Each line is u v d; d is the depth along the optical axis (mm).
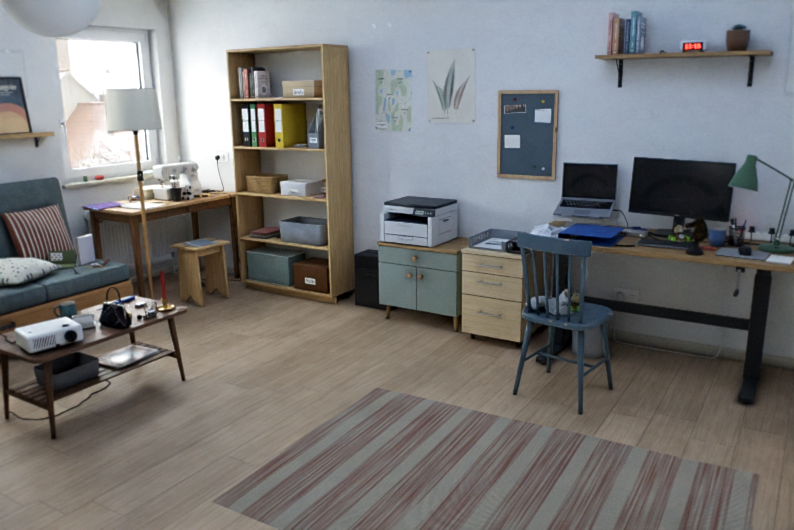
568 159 4311
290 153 5443
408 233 4548
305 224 5164
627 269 4263
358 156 5142
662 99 3945
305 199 5088
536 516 2562
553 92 4253
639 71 3978
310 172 5378
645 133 4035
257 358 4156
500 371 3914
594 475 2829
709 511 2566
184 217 6272
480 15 4411
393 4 4720
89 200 5425
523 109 4384
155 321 3567
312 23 5104
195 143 6019
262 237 5437
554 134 4307
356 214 5265
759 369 3612
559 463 2925
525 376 3840
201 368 4014
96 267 4652
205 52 5730
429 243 4479
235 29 5506
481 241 4437
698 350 4123
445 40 4575
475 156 4642
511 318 4176
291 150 5059
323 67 4752
